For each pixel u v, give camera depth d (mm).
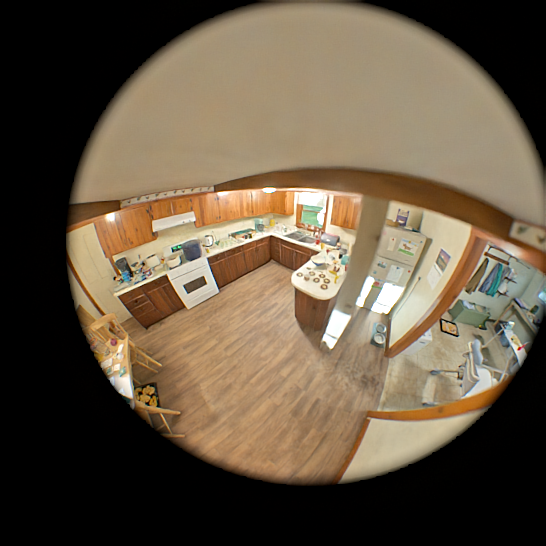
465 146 84
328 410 563
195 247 1461
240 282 2442
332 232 2785
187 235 1716
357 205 2012
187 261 1445
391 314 1780
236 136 238
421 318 839
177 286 1221
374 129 183
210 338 1143
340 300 883
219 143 256
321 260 1915
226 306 1777
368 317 1862
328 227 2808
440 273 820
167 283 1109
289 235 3067
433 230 1186
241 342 1257
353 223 2151
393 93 72
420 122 104
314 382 897
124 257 582
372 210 590
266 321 1691
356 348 1332
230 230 2599
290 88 96
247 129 212
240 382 742
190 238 1784
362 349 1306
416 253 1333
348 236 2609
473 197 260
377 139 223
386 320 1754
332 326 1034
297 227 3282
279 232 3040
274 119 184
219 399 454
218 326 1373
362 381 863
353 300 817
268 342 1358
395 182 485
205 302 1705
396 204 1887
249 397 603
